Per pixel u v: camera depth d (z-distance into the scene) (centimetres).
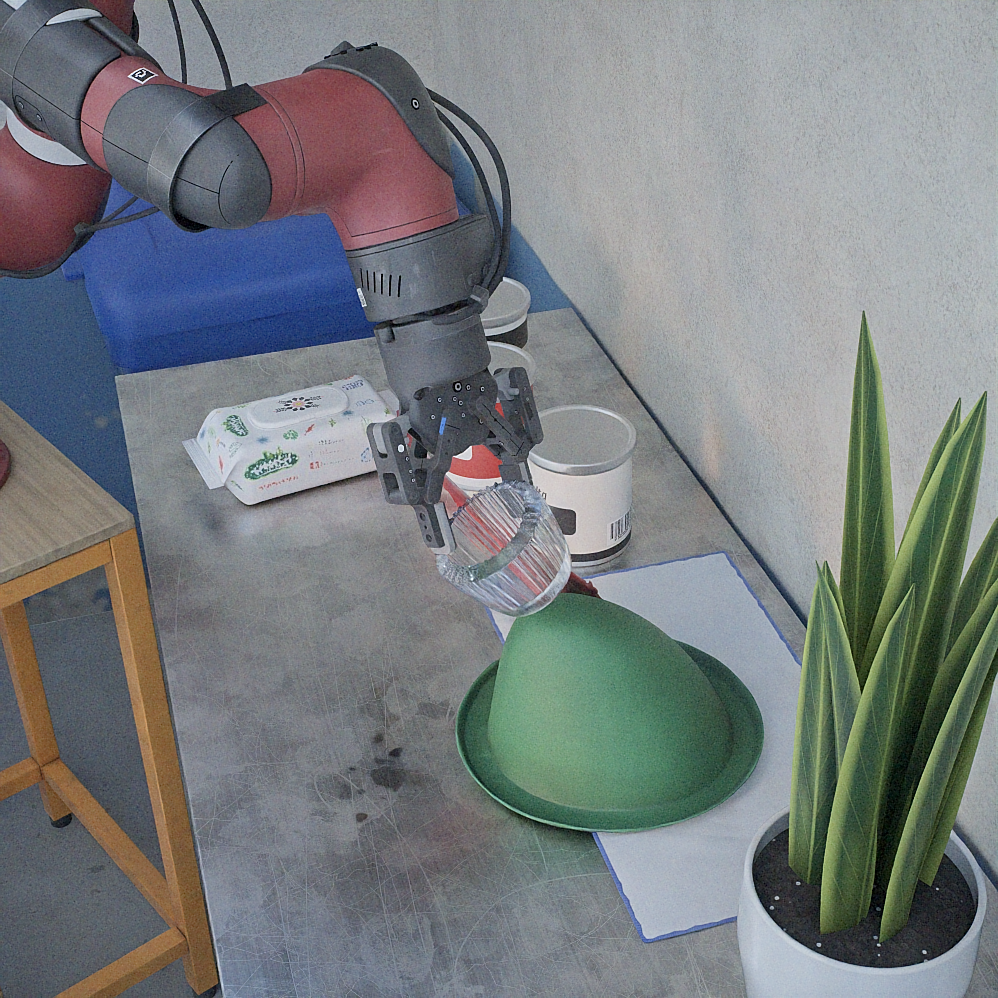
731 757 123.4
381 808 120.2
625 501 144.7
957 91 101.9
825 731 90.1
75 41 100.3
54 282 245.2
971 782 116.1
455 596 142.4
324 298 200.2
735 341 145.4
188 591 143.6
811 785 93.1
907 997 91.2
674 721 119.0
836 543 131.7
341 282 199.9
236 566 146.8
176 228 204.8
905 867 89.7
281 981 106.8
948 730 82.5
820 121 121.3
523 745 119.8
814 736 90.9
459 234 106.9
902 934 93.9
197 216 98.2
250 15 231.9
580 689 116.8
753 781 121.9
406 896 112.9
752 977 96.9
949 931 94.3
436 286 105.5
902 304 113.8
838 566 132.1
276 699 131.0
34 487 172.0
